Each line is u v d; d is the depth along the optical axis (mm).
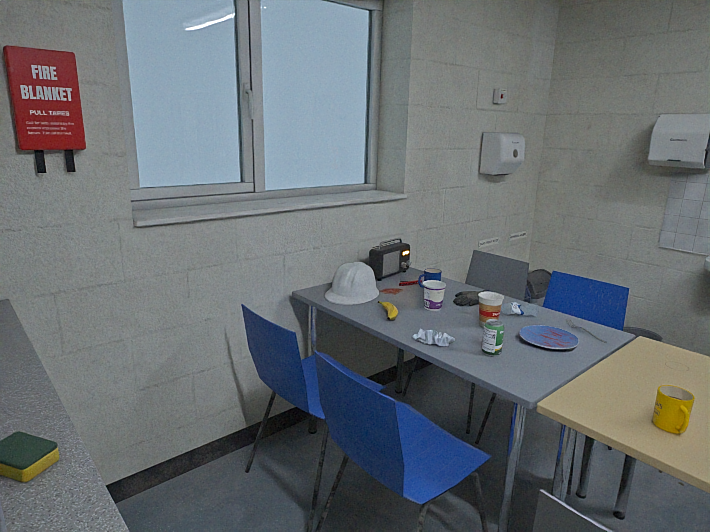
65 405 1730
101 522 692
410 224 2720
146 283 1824
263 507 1933
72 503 725
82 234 1646
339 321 2523
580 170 3281
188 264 1916
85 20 1520
